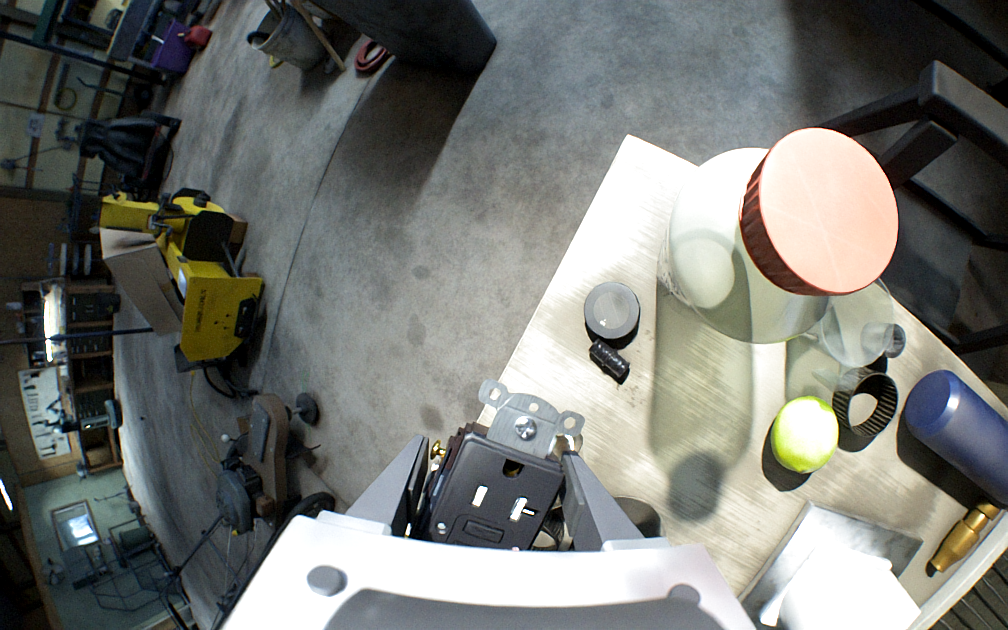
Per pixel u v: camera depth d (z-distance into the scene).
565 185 1.150
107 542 3.457
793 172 0.075
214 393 2.140
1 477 2.389
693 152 0.991
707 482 0.326
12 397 2.559
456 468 0.106
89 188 3.117
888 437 0.245
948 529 0.199
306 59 1.493
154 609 3.323
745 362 0.308
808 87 0.805
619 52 1.036
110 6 1.969
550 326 0.378
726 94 0.923
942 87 0.204
